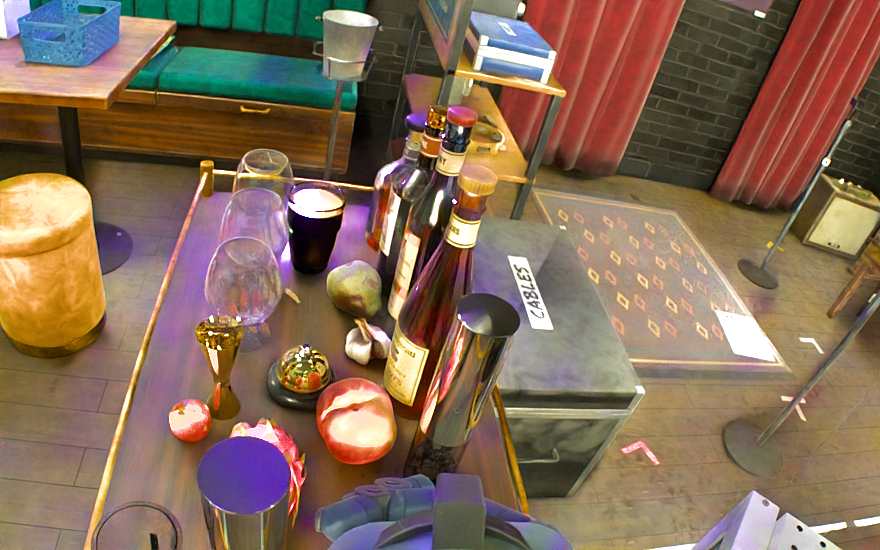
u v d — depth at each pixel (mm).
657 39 2725
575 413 1331
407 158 864
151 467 563
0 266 1316
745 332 2430
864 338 2659
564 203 2963
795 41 2790
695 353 2235
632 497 1635
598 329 1466
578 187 3160
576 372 1325
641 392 1319
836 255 3380
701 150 3395
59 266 1393
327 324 789
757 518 607
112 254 1933
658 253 2790
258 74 2285
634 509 1602
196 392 652
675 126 3269
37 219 1330
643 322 2318
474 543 157
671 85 3095
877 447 2023
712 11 2826
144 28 1695
